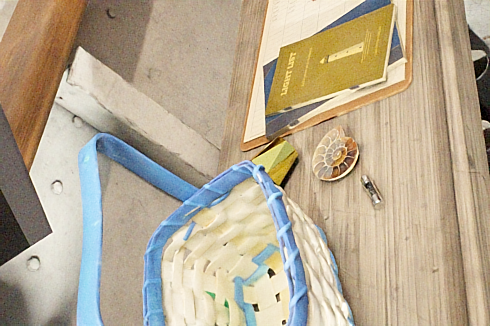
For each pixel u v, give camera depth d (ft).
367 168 2.081
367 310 1.810
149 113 2.457
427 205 1.851
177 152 2.503
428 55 2.150
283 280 2.059
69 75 2.223
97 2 2.770
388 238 1.886
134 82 2.778
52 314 2.116
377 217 1.953
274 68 2.657
